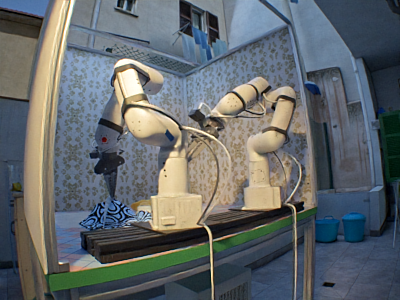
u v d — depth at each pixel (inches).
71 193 48.01
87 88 53.82
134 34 191.78
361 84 157.98
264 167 34.41
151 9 207.91
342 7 101.67
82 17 160.79
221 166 60.82
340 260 87.14
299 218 35.97
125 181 57.19
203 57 222.10
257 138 34.02
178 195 23.49
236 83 59.02
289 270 86.56
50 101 15.07
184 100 73.42
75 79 51.99
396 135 127.04
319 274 77.54
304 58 205.04
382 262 74.07
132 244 18.05
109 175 34.16
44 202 13.88
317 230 119.65
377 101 170.98
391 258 75.16
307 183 43.47
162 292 63.68
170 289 40.30
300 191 44.41
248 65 56.45
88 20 164.07
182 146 24.88
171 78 71.64
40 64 25.75
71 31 154.11
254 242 28.09
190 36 235.18
